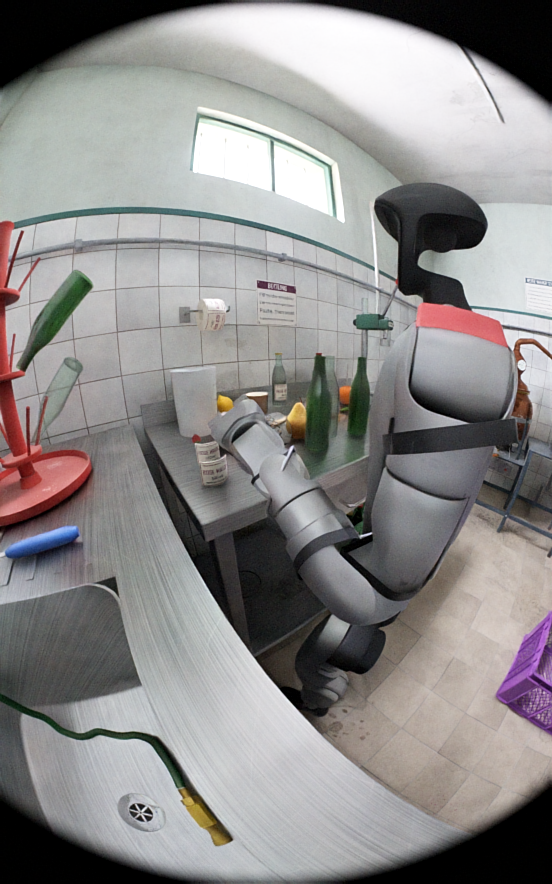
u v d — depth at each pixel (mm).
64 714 168
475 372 100
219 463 436
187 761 64
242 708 109
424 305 131
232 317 876
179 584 220
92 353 640
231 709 108
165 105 287
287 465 247
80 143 245
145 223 563
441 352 110
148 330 723
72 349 596
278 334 1015
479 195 857
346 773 54
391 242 1262
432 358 113
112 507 339
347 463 517
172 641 159
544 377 1153
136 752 153
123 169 411
